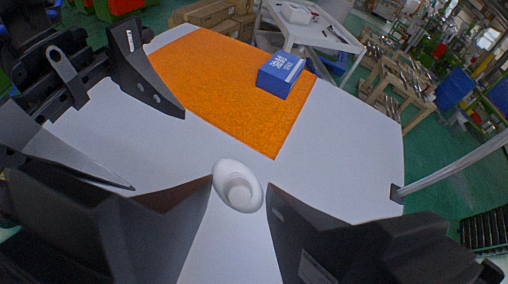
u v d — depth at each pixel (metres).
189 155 0.413
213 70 0.619
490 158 2.167
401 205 0.434
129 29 0.086
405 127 1.495
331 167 0.477
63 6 2.514
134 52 0.091
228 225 0.335
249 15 1.796
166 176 0.366
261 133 0.495
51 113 0.060
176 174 0.376
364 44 2.727
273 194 0.082
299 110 0.582
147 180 0.347
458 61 3.321
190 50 0.673
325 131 0.555
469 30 2.880
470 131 2.526
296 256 0.051
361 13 6.036
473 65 6.463
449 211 1.222
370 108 0.692
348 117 0.622
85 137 0.353
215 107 0.517
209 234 0.314
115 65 0.097
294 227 0.058
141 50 0.095
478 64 6.218
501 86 1.622
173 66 0.593
